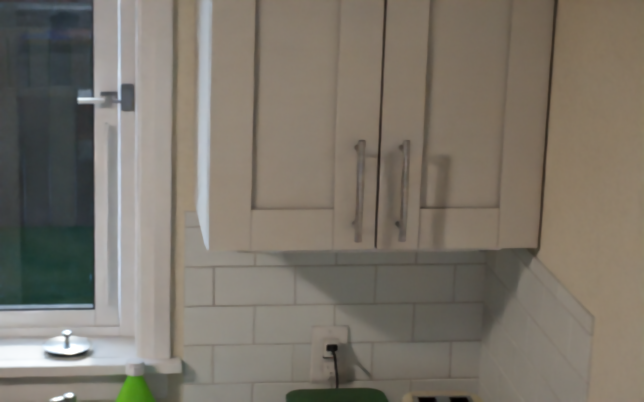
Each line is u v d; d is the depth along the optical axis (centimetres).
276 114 252.1
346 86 251.8
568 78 247.9
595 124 234.9
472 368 303.3
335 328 296.3
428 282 297.4
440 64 253.9
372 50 250.9
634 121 218.2
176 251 289.3
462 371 303.1
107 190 295.0
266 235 256.3
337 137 253.7
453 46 253.5
